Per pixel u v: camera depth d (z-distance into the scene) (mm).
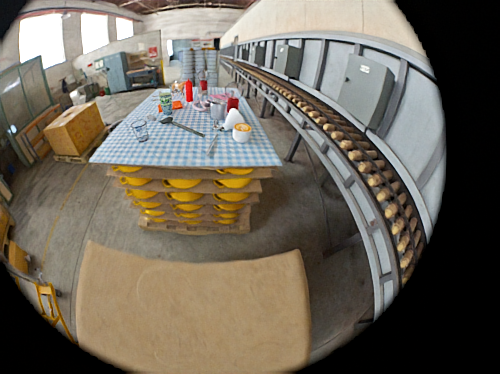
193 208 884
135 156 567
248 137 627
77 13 2442
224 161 552
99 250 349
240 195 780
